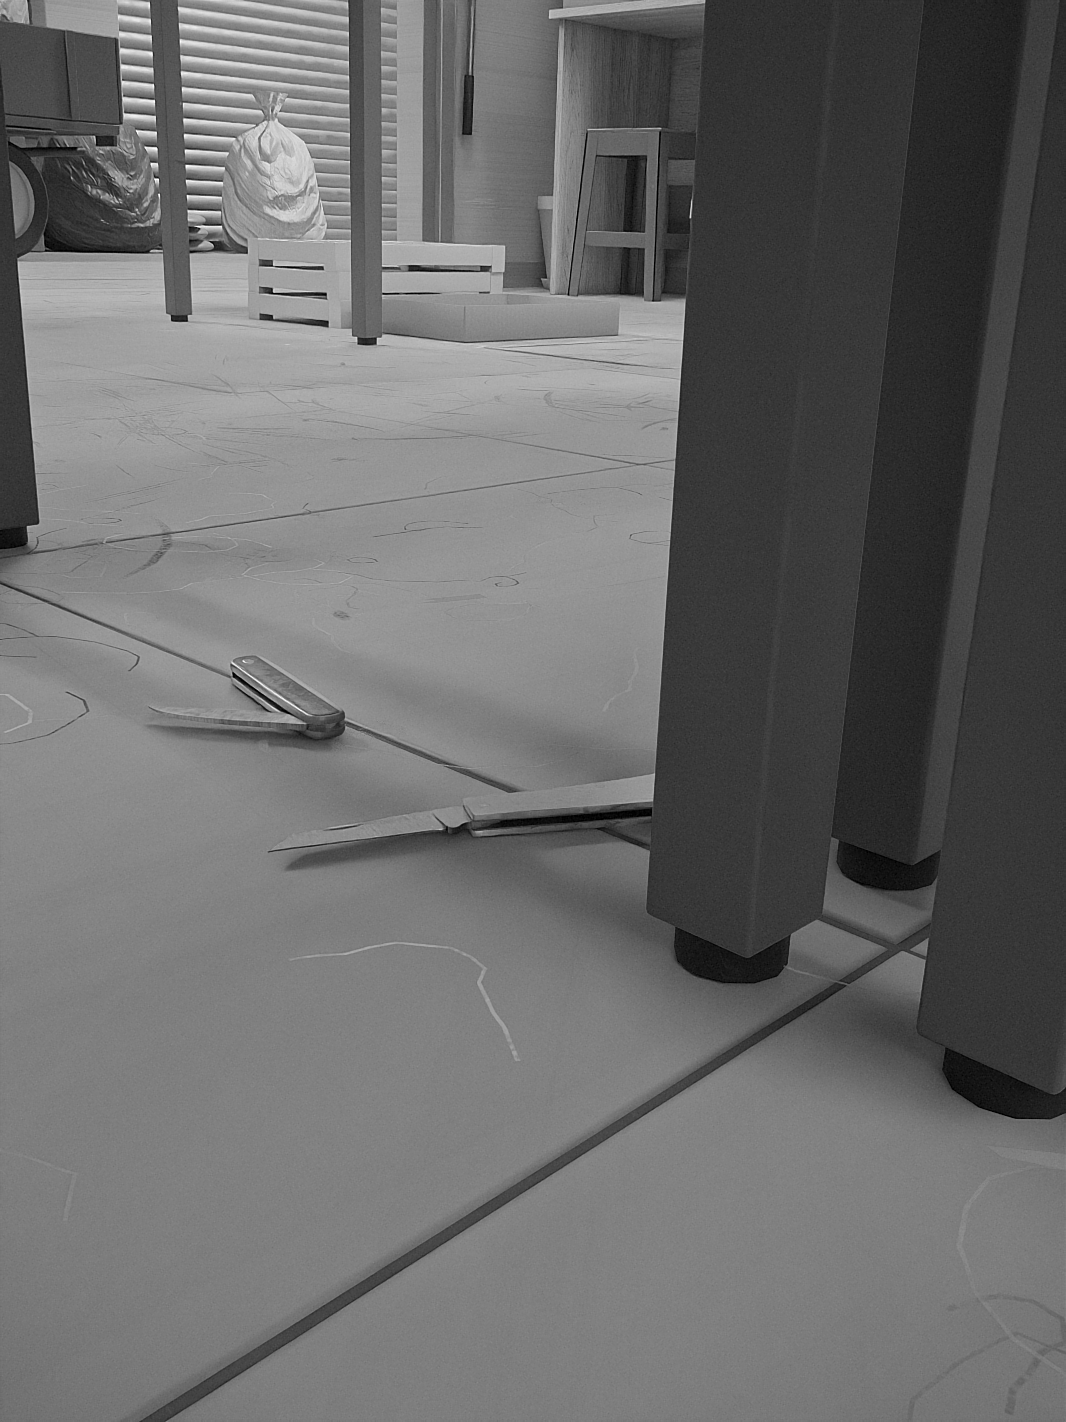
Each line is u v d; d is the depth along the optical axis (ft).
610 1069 1.121
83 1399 0.793
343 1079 1.095
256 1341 0.840
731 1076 1.110
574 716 1.919
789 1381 0.817
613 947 1.310
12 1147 1.003
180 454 3.880
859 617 1.373
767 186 1.029
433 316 7.904
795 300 1.033
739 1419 0.790
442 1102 1.071
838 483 1.116
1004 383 1.275
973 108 1.188
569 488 3.573
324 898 1.384
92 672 2.031
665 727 1.213
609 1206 0.958
